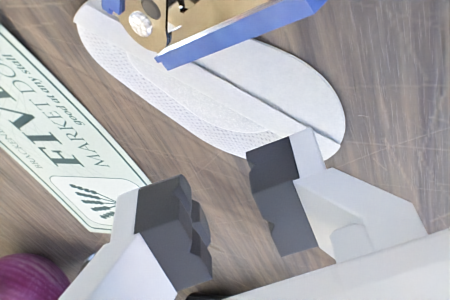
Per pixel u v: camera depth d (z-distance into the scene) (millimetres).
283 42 145
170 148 207
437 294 68
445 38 128
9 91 207
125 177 236
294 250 119
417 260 73
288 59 148
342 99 156
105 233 304
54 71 188
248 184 212
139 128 202
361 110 157
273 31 143
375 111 156
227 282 309
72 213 285
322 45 141
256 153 120
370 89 149
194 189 229
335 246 90
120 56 169
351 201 97
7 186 290
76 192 264
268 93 159
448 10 122
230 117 175
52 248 356
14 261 352
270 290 79
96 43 167
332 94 153
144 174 229
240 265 282
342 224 101
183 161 212
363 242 89
